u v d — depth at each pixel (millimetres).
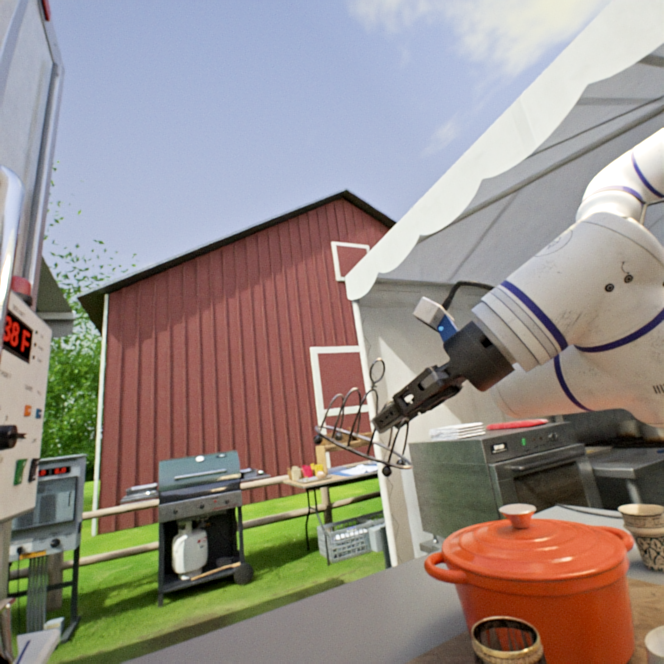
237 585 3186
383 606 701
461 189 1338
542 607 441
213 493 3325
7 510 540
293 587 2962
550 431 1631
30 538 2671
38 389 669
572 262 348
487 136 1218
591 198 718
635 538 705
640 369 354
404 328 2321
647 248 325
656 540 678
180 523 3325
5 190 337
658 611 546
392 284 2393
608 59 872
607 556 469
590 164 2026
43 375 694
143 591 3335
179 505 3163
